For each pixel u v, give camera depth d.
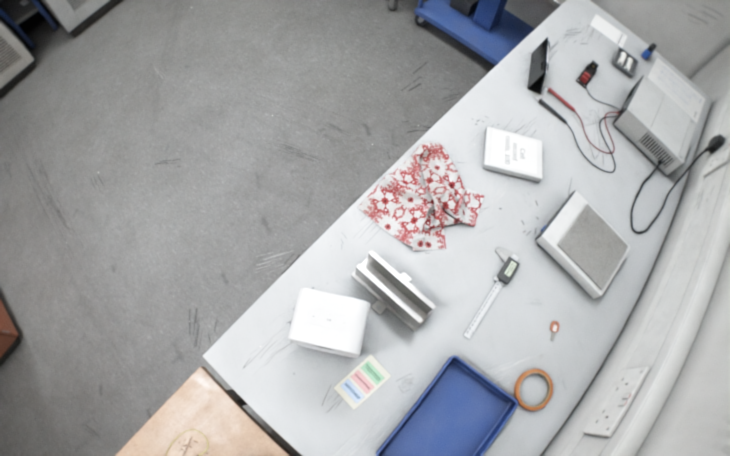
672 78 1.166
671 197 0.988
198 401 0.831
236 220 1.881
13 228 1.825
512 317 0.866
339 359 0.829
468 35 2.137
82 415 1.525
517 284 0.891
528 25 2.208
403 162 0.985
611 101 1.093
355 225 0.928
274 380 0.809
